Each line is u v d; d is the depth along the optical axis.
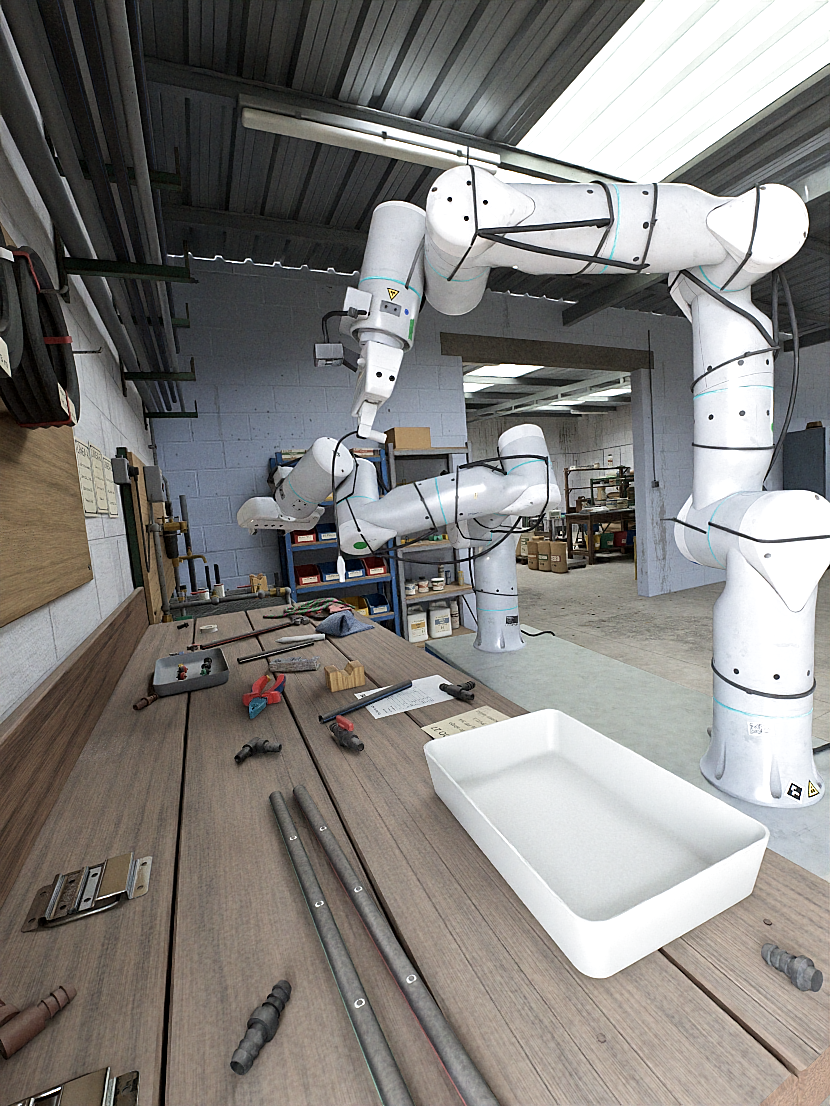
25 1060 0.302
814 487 5.953
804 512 0.593
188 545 3.157
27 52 0.621
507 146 2.467
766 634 0.630
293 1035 0.314
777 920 0.368
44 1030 0.322
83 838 0.538
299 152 2.413
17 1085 0.287
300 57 1.870
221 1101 0.277
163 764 0.700
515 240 0.595
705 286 0.667
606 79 2.080
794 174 2.814
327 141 2.108
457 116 2.287
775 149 2.583
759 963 0.335
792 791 0.634
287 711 0.862
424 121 2.268
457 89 2.090
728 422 0.676
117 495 1.639
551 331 4.616
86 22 0.592
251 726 0.810
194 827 0.548
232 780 0.645
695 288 0.695
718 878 0.361
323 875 0.461
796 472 6.124
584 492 14.936
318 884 0.434
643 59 2.013
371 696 0.863
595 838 0.478
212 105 2.068
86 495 1.162
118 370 1.993
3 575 0.602
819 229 3.498
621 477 8.949
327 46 1.832
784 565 0.599
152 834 0.540
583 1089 0.270
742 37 1.881
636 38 1.880
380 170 2.645
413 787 0.599
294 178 2.610
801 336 5.929
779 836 0.580
